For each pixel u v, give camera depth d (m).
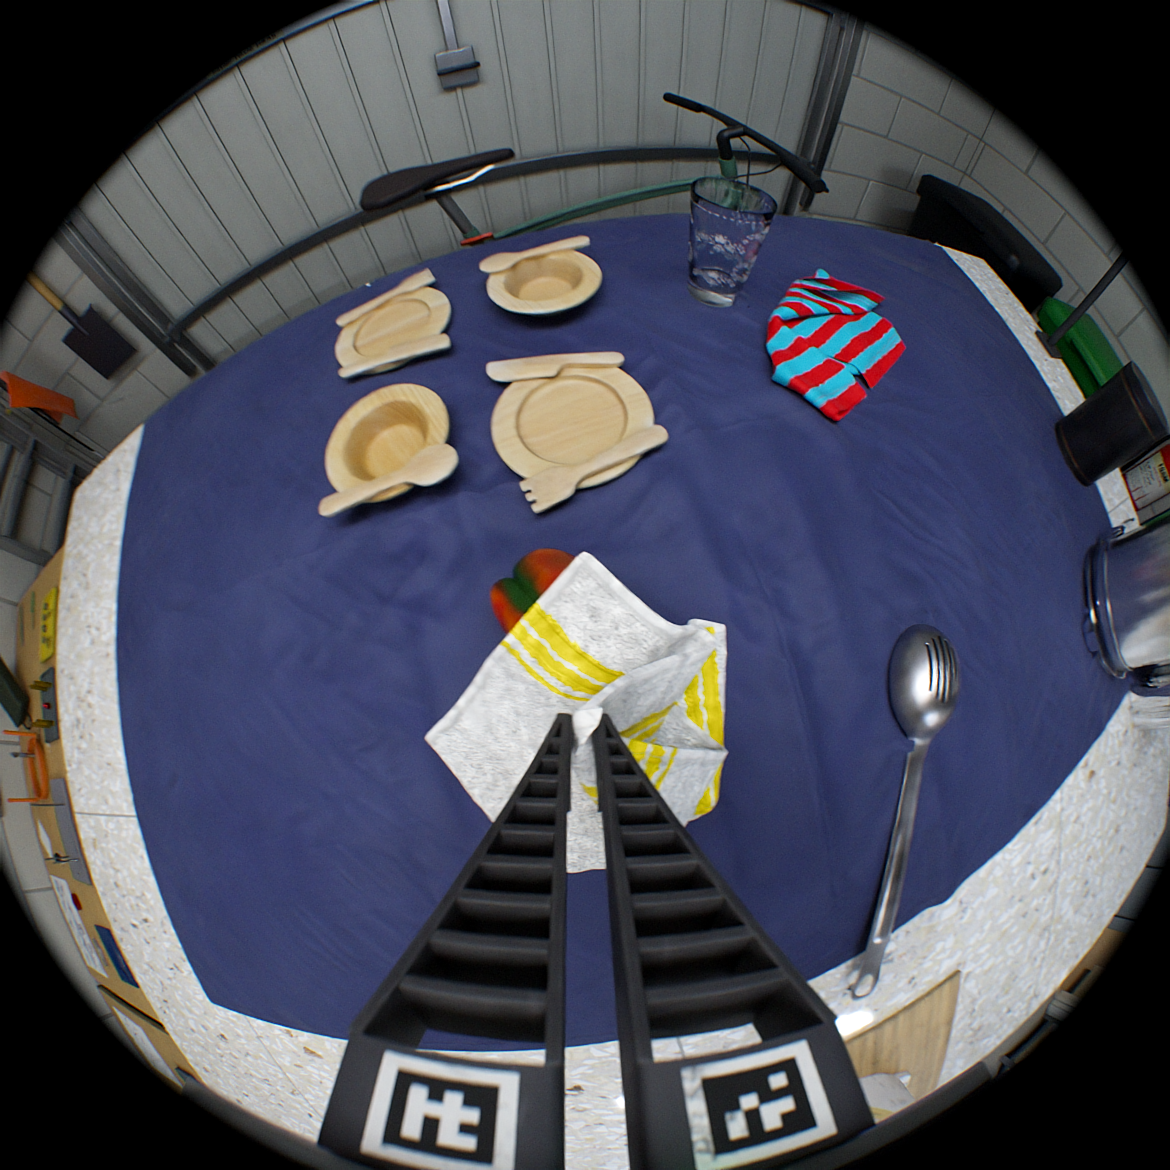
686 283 0.394
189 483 0.372
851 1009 0.223
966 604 0.304
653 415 0.340
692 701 0.289
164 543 0.356
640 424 0.337
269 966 0.249
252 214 0.621
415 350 0.362
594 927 0.265
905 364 0.366
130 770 0.296
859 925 0.248
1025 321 0.407
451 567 0.330
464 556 0.327
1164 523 0.150
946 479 0.332
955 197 0.570
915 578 0.310
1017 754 0.266
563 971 0.051
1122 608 0.222
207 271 0.694
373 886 0.275
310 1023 0.232
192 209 0.478
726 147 0.515
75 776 0.292
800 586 0.314
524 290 0.389
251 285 0.841
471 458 0.349
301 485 0.356
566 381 0.358
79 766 0.296
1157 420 0.140
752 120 0.699
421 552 0.333
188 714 0.310
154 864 0.270
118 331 0.613
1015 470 0.331
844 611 0.301
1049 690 0.276
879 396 0.355
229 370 0.410
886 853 0.262
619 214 1.073
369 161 0.649
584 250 0.414
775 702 0.296
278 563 0.339
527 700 0.272
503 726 0.289
